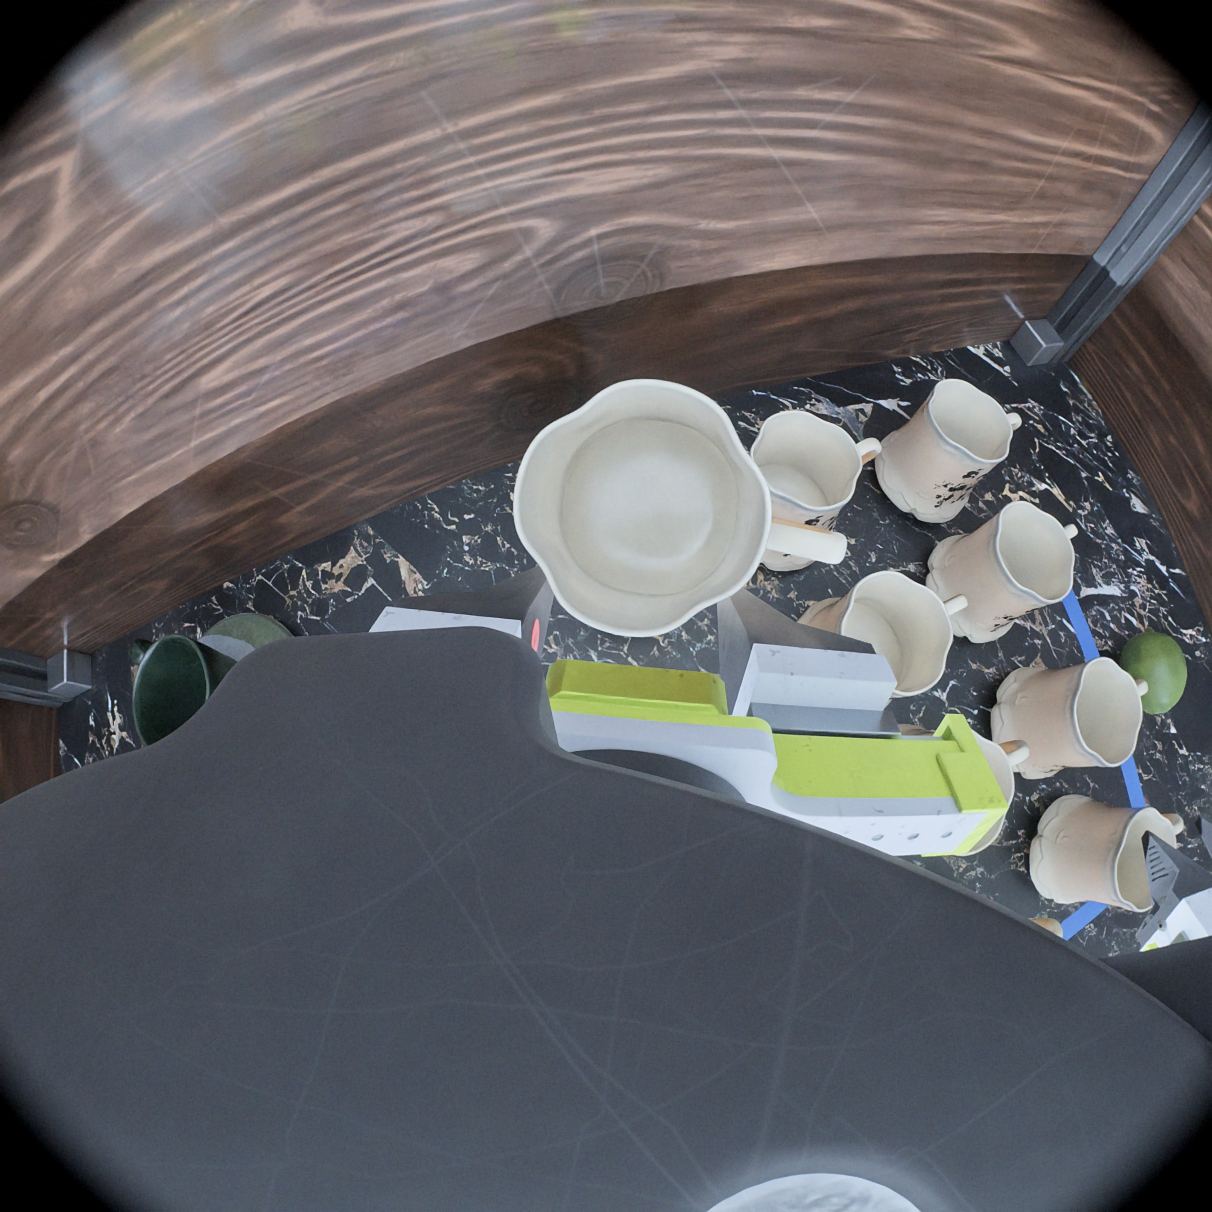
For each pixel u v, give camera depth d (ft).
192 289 0.536
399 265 0.676
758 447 0.976
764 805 0.324
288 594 1.255
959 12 0.372
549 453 0.480
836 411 1.319
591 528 0.731
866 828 0.339
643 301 0.931
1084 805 0.892
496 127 0.515
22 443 0.551
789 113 0.577
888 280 1.020
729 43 0.452
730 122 0.584
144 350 0.575
